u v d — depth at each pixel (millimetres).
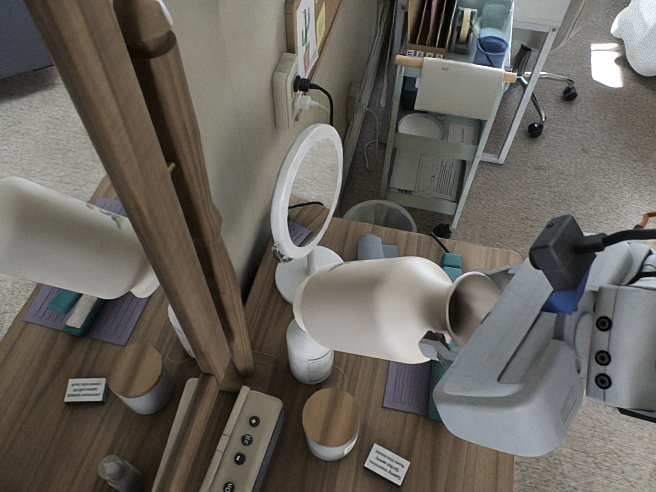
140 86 373
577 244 337
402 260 496
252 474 714
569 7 1829
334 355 888
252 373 844
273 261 989
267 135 963
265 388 835
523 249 2004
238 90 766
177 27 549
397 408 837
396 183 2004
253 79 823
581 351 371
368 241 972
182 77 381
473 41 1597
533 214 2097
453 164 2067
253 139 885
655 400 289
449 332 424
